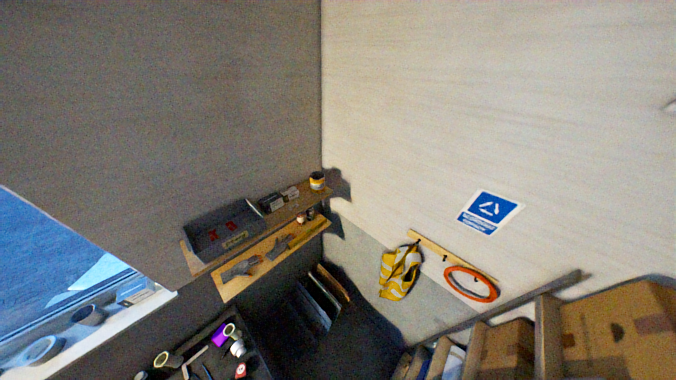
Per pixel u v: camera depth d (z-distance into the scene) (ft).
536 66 1.504
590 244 1.756
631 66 1.226
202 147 2.380
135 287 2.956
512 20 1.485
